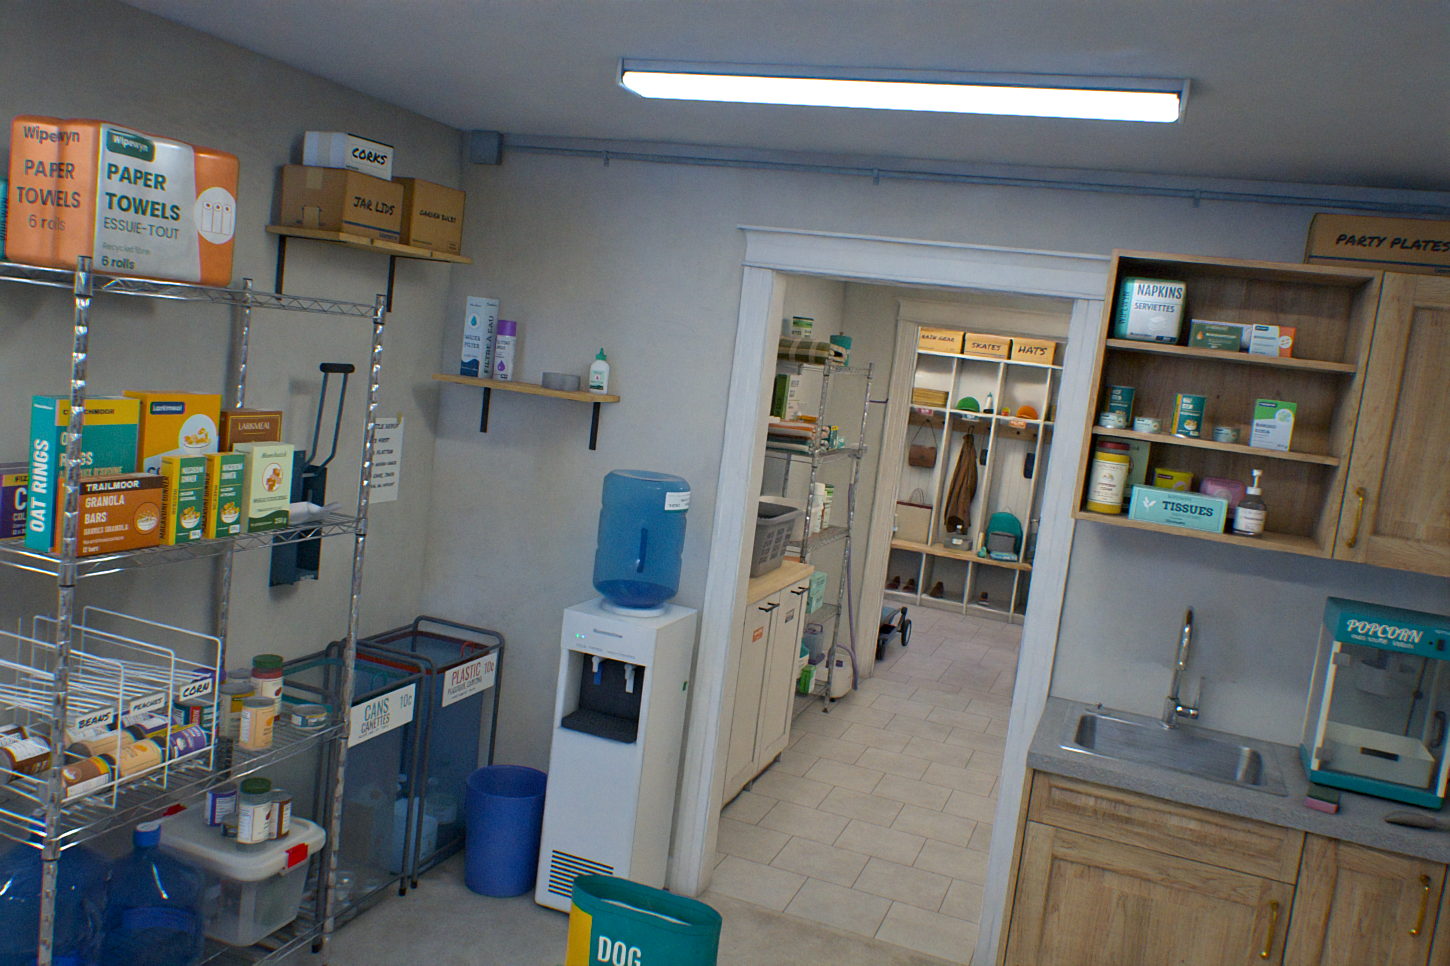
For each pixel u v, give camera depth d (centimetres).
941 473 908.0
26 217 225.3
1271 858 277.3
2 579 263.0
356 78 328.0
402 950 335.0
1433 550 280.0
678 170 374.1
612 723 359.5
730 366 372.5
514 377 399.7
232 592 330.8
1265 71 213.6
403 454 396.0
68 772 235.1
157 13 276.7
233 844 301.4
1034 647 344.3
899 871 427.0
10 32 245.4
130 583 296.7
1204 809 281.0
